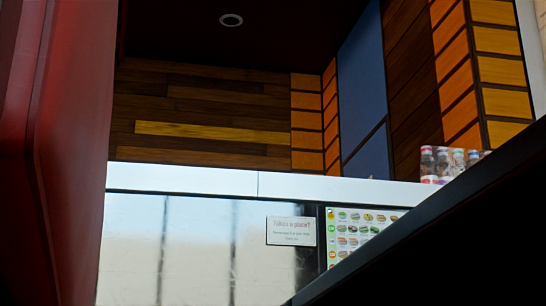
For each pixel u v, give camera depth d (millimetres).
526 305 1637
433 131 3523
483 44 3203
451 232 1061
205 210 1812
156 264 1724
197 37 5053
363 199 1920
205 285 1733
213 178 1833
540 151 785
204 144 5089
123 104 5063
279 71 5528
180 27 4927
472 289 1467
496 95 3099
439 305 1639
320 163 5242
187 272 1735
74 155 382
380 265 1259
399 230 1143
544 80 3202
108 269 1691
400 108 3963
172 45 5151
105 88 590
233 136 5176
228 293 1739
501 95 3106
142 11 4737
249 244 1804
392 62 4163
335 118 5096
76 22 341
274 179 1877
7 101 297
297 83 5488
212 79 5332
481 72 3130
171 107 5149
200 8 4713
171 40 5086
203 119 5173
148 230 1753
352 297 1537
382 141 4175
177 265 1736
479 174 909
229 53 5273
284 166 5181
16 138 298
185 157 5011
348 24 4932
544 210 961
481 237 1089
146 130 5020
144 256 1725
